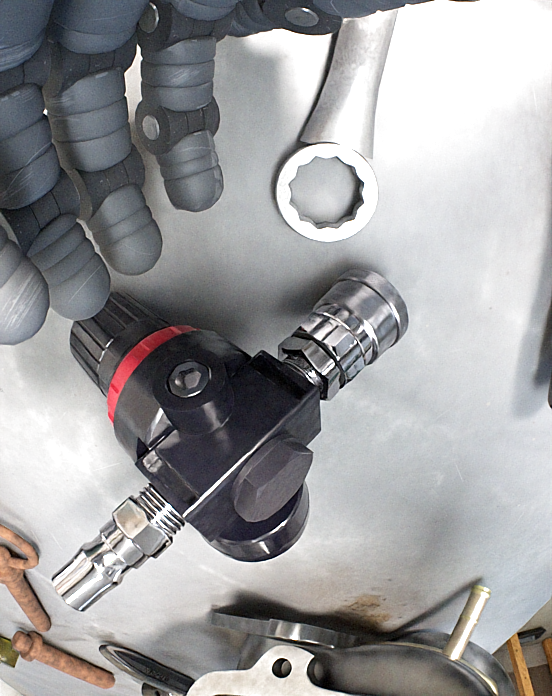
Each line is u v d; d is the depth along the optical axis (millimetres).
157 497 86
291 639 166
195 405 81
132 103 102
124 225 80
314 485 172
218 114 85
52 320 138
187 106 77
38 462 176
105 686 326
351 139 101
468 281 125
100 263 71
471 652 208
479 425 153
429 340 136
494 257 120
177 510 78
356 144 101
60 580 75
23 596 229
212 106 83
